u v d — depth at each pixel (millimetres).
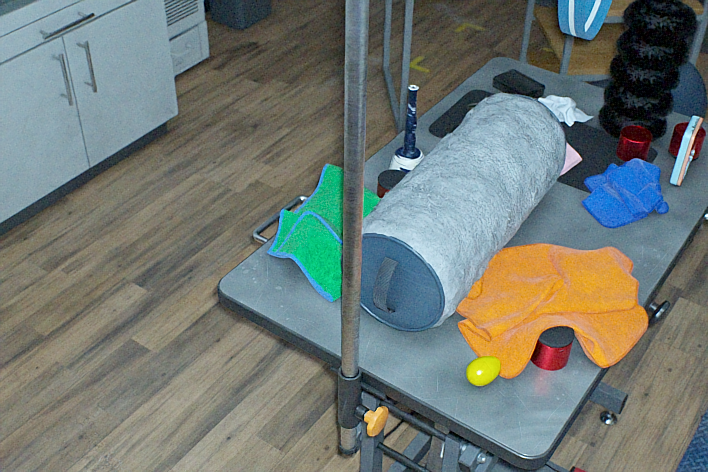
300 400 2257
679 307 2536
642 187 1653
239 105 3343
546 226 1598
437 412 1274
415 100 1589
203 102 3356
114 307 2506
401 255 1287
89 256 2671
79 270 2623
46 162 2696
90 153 2835
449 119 1864
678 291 2587
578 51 3171
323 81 3488
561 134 1566
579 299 1414
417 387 1305
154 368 2333
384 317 1385
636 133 1731
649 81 1713
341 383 1310
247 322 2468
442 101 1925
